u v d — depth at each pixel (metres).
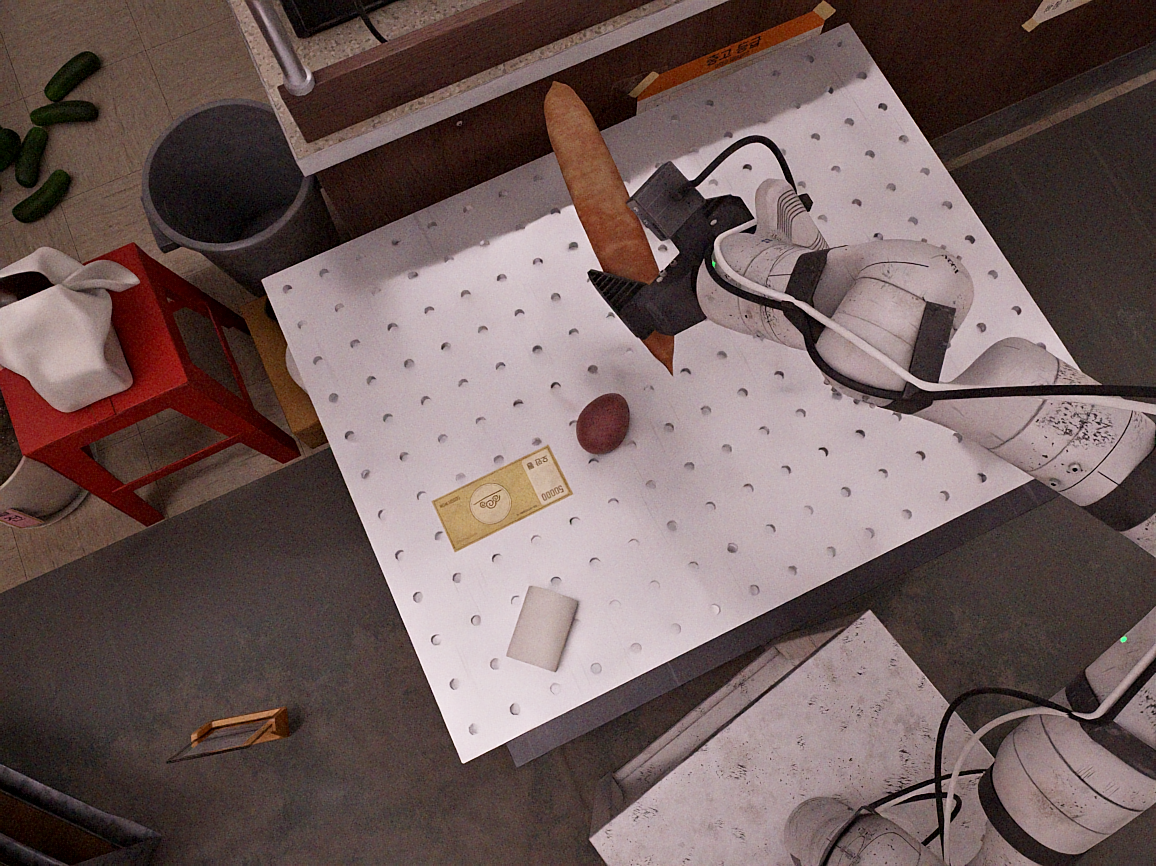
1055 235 2.024
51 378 1.406
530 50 1.104
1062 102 2.046
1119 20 1.786
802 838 0.990
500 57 1.092
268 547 1.888
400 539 1.088
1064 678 1.778
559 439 1.115
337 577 1.868
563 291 1.166
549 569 1.073
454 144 1.213
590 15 1.095
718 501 1.089
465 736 1.027
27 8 2.258
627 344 1.145
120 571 1.883
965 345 1.132
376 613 1.847
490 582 1.071
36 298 1.344
